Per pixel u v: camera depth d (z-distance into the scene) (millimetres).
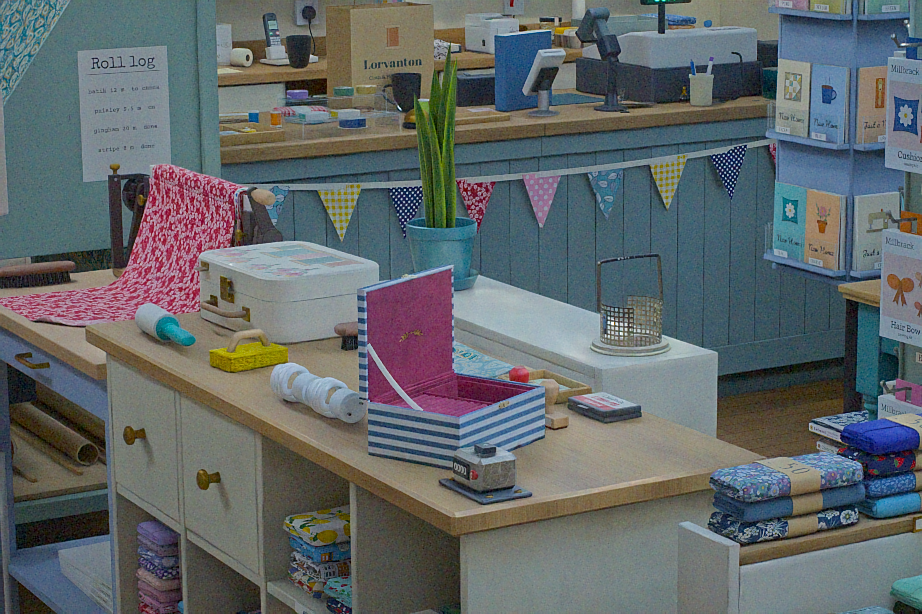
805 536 2852
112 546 4154
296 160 6073
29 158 4985
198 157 5183
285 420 3314
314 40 8290
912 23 3425
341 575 3387
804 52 5251
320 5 8299
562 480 2999
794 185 5327
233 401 3433
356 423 3293
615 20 8799
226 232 4374
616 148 6575
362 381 3112
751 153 6839
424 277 3193
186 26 5112
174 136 5145
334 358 3695
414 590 3243
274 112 6351
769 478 2813
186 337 3717
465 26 8426
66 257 5716
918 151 3369
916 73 3354
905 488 2926
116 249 4784
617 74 6929
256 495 3467
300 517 3431
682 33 6829
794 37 5277
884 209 5197
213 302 3935
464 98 6779
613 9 8930
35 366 4343
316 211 6148
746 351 6949
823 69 5177
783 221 5370
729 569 2787
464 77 6771
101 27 5013
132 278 4652
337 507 3482
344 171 6151
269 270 3836
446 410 3114
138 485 3902
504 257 6471
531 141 6428
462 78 6766
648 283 6736
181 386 3600
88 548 4690
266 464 3441
